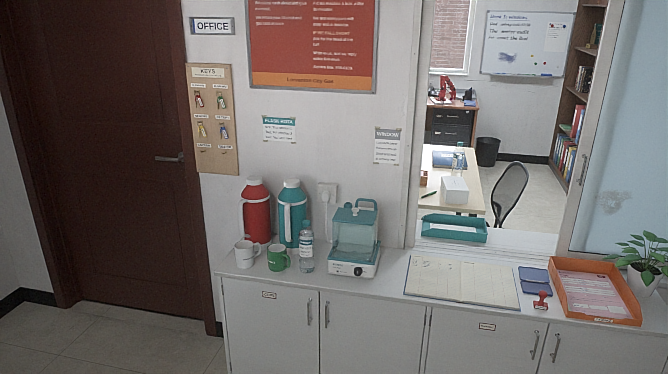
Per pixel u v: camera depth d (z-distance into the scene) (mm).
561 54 4761
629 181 1779
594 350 1642
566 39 4697
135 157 2322
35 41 2199
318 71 1838
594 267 1874
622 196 1807
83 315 2667
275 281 1829
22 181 2428
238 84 1946
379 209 2019
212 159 2094
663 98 1643
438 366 1824
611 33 1596
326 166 1998
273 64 1868
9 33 2160
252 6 1798
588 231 1891
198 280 2537
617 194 1808
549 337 1663
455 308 1691
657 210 1796
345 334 1867
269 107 1954
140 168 2341
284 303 1877
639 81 1641
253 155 2057
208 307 2443
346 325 1849
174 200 2364
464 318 1713
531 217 3945
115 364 2311
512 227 3768
